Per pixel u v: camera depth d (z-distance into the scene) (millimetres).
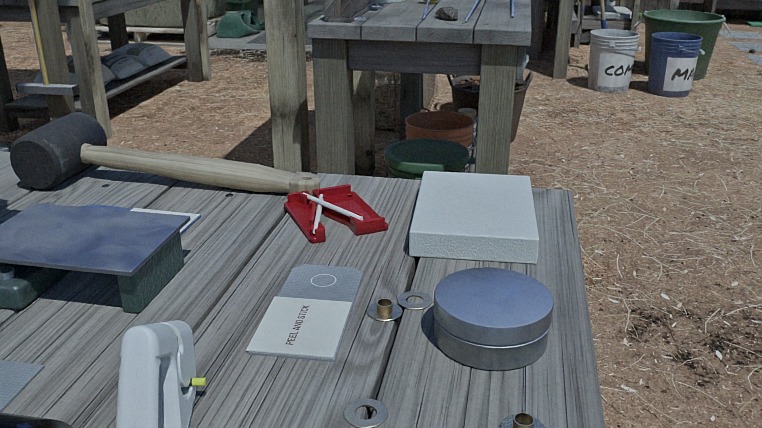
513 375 462
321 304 537
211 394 444
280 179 733
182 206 716
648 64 4992
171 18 6092
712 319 2094
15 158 740
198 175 746
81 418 423
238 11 6579
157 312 532
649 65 4547
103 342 496
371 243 639
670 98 4437
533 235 597
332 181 779
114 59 4211
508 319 458
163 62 4671
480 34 1705
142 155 759
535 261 600
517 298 482
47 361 475
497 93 1780
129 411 360
